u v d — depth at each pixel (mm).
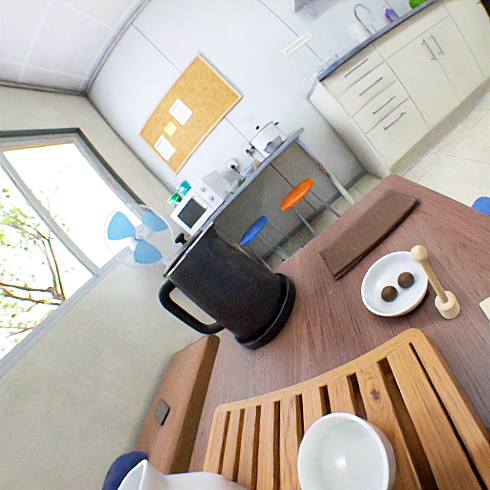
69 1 521
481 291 138
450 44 929
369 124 1135
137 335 711
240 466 98
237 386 256
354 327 220
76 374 367
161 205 1519
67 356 380
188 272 271
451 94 1070
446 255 198
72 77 974
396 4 1216
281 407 139
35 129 662
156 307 919
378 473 56
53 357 334
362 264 298
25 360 250
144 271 1007
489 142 837
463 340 121
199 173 1704
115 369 508
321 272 359
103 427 312
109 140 1326
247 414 150
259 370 260
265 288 330
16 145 549
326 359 208
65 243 687
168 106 1433
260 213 1895
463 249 184
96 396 371
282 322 310
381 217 331
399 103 1091
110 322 635
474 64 978
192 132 1548
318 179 1816
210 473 74
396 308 191
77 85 1081
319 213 1938
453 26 873
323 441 82
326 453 76
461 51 945
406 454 60
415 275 204
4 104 477
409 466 53
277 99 1531
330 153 1735
